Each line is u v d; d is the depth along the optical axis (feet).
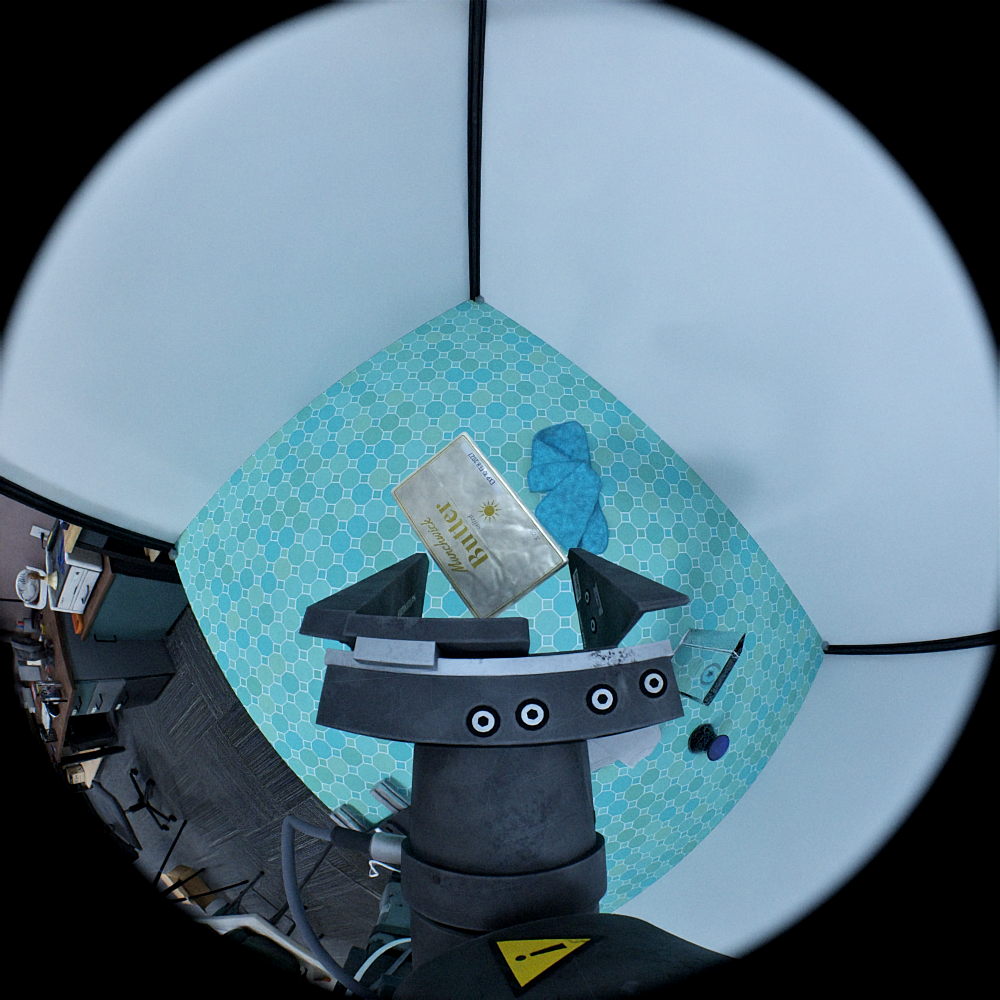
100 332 0.444
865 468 0.795
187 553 1.549
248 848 1.896
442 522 0.568
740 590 1.663
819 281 0.563
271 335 1.339
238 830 2.046
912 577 0.628
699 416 1.599
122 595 1.990
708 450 1.705
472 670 0.234
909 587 0.655
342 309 1.595
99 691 1.273
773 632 1.559
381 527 1.712
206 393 1.214
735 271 0.850
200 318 0.902
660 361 1.564
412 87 0.564
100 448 0.715
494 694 0.217
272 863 1.873
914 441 0.482
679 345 1.384
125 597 2.050
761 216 0.570
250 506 1.701
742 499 1.686
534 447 1.781
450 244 1.740
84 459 0.630
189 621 3.410
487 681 0.226
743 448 1.459
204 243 0.645
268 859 1.898
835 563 1.188
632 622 0.286
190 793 2.087
